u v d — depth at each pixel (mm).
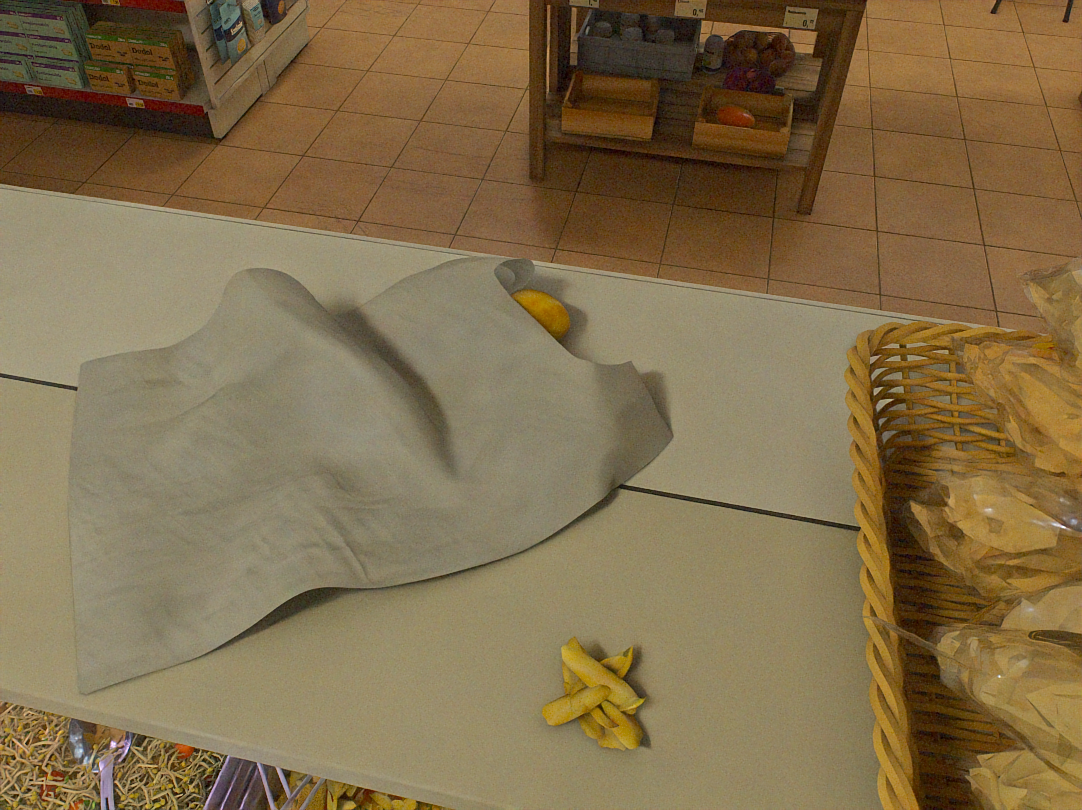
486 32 3778
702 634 535
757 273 2682
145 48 3005
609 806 467
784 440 640
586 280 762
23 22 3045
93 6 3303
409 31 3781
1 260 777
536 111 2843
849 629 538
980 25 3844
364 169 3058
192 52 3314
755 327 723
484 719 499
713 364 693
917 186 3002
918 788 466
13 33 3086
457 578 561
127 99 3095
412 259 781
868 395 547
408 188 2981
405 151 3138
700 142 2842
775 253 2750
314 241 798
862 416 534
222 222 817
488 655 525
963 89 3459
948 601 544
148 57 3027
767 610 547
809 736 493
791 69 3223
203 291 750
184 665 520
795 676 517
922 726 488
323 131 3227
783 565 569
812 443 639
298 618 541
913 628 529
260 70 3347
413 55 3633
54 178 3016
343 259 781
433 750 487
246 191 2965
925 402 613
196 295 747
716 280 2659
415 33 3769
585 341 710
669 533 585
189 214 826
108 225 813
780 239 2798
